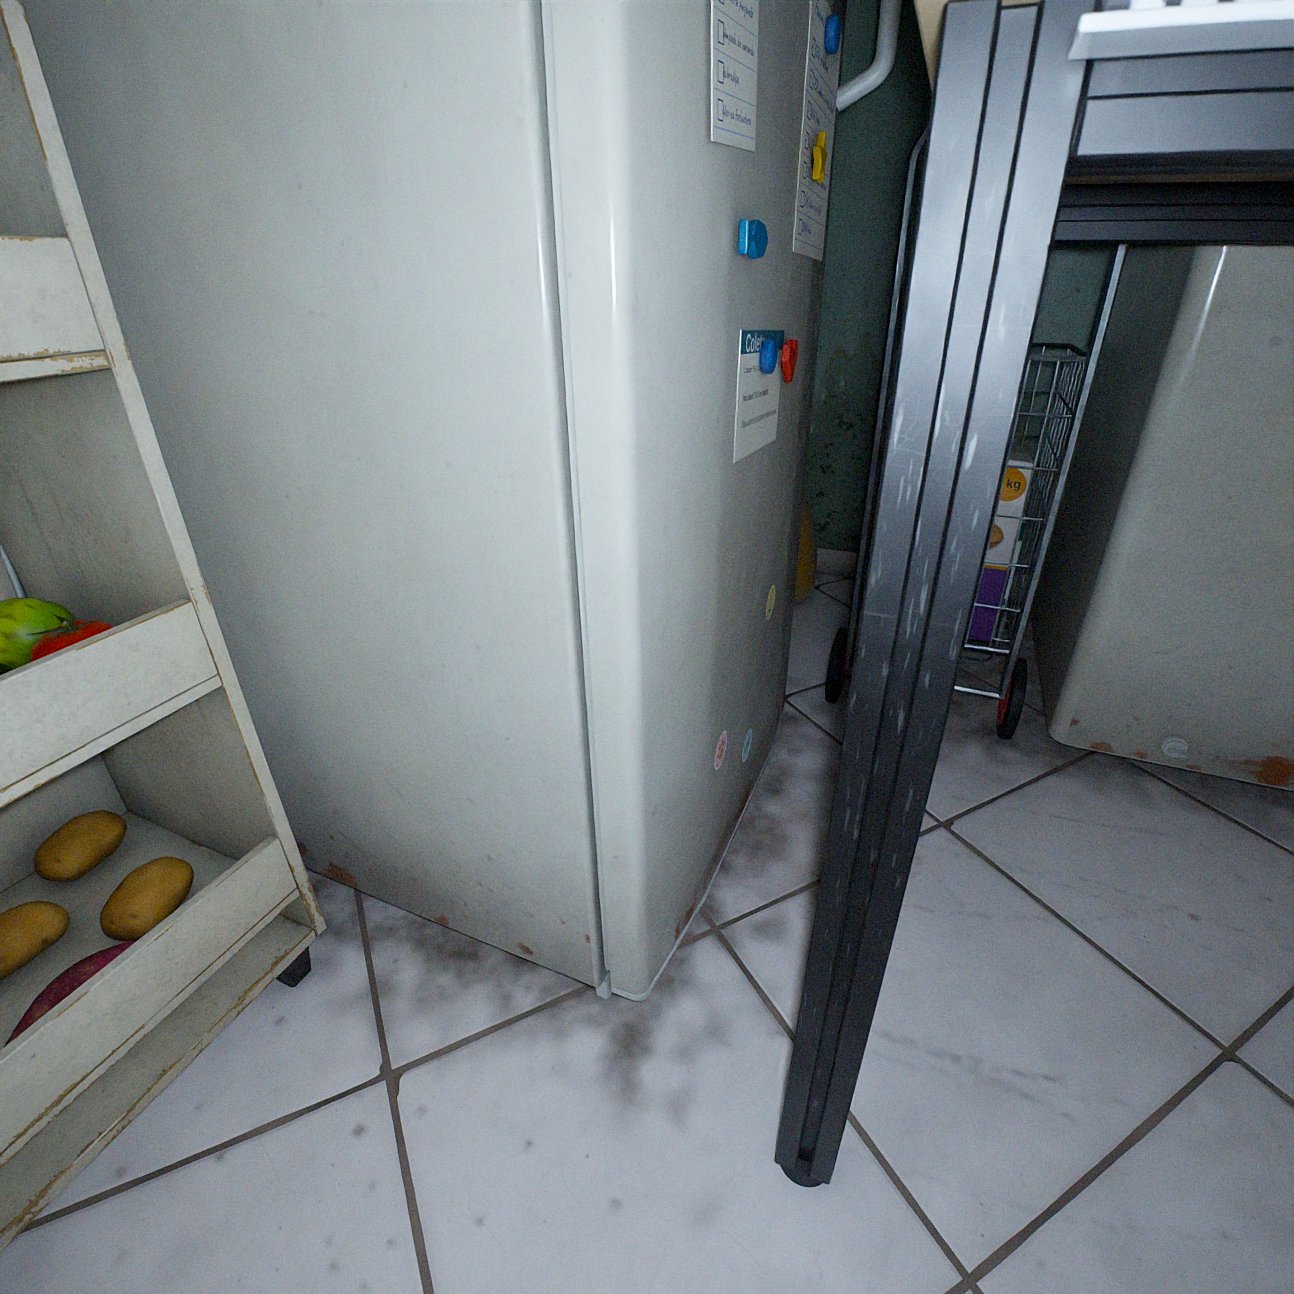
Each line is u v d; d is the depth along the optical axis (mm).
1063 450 927
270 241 454
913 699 332
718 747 719
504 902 696
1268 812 968
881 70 705
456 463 474
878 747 364
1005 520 1034
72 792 737
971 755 1102
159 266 504
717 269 471
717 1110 630
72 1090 513
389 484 507
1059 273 1321
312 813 777
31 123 390
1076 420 900
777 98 520
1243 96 198
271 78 401
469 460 468
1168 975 742
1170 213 610
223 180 447
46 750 461
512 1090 648
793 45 533
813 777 1060
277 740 737
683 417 475
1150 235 615
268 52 394
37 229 428
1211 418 788
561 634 504
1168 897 838
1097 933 794
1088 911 823
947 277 250
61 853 685
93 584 597
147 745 697
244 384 522
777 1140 606
